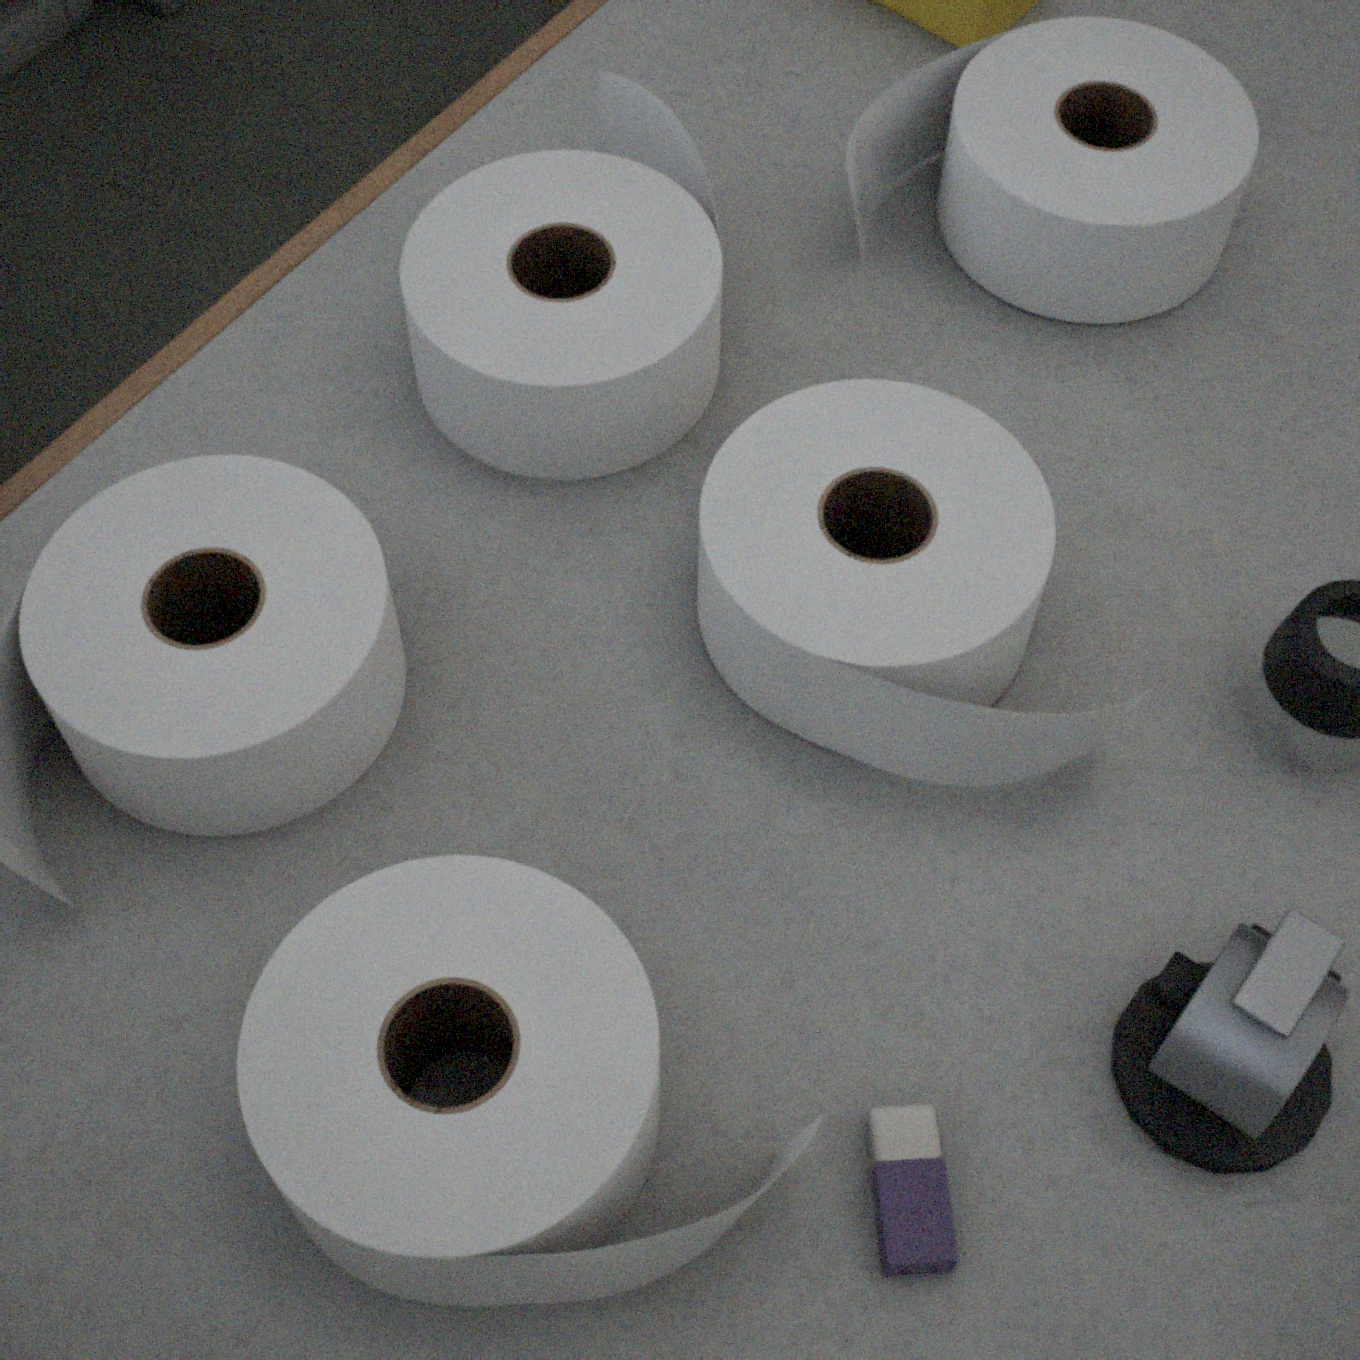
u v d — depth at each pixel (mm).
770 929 527
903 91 650
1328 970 455
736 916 530
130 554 537
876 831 544
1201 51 653
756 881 535
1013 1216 484
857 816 547
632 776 554
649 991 466
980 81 644
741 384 635
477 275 596
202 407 629
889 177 679
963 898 533
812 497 547
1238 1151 487
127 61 1832
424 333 583
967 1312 471
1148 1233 482
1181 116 635
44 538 600
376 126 1783
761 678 546
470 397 589
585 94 712
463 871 484
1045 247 624
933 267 664
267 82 1816
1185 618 584
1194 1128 491
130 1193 487
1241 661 576
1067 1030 512
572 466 606
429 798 550
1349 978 520
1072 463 617
